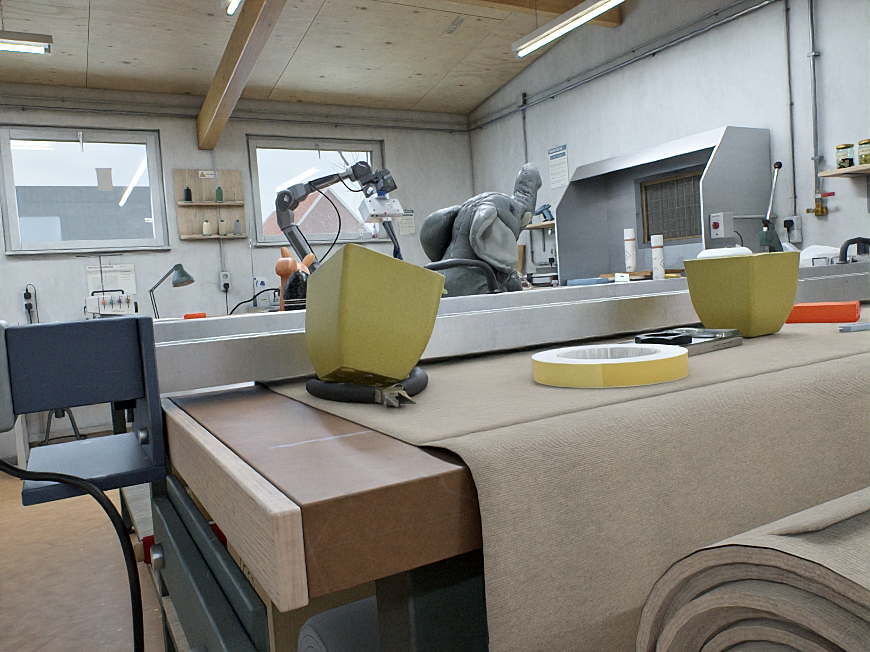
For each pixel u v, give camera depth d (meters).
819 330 0.746
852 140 3.172
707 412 0.383
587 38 4.625
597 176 4.410
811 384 0.436
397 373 0.501
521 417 0.401
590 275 4.391
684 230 3.951
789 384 0.431
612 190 4.391
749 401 0.402
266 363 0.578
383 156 5.637
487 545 0.303
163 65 4.370
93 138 4.586
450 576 0.380
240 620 0.302
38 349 0.491
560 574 0.325
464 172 5.982
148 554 1.804
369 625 0.984
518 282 1.029
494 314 0.694
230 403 0.539
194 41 4.143
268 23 3.373
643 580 0.353
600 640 0.336
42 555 2.704
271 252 5.143
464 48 4.755
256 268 5.088
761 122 3.564
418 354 0.506
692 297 0.752
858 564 0.150
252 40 3.508
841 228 3.252
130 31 3.935
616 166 3.963
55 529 3.012
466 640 0.386
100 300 4.250
